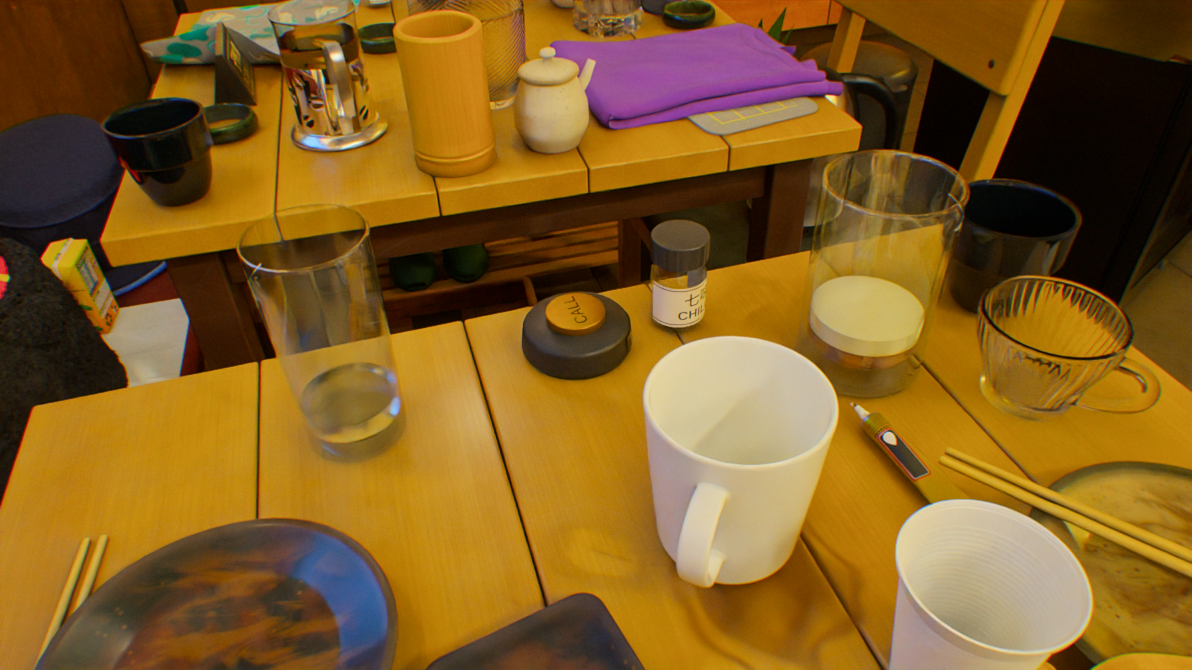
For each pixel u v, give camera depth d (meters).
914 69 1.793
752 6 2.710
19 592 0.436
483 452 0.503
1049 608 0.344
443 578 0.434
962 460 0.457
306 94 0.793
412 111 0.745
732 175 0.875
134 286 1.098
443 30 0.755
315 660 0.391
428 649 0.403
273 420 0.529
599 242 1.807
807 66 0.933
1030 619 0.356
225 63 0.877
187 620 0.409
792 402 0.426
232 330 0.818
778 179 0.878
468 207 0.772
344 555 0.425
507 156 0.802
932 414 0.517
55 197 1.030
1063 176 1.619
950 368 0.549
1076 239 1.654
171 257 0.728
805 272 0.639
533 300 1.385
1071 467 0.481
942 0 1.063
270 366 0.570
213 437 0.519
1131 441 0.495
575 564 0.439
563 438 0.510
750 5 2.706
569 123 0.777
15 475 0.500
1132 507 0.444
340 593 0.414
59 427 0.530
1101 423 0.507
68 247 0.990
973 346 0.566
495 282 1.431
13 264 0.832
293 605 0.414
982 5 1.002
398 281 1.680
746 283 0.630
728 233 1.159
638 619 0.413
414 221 0.812
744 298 0.615
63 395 0.854
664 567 0.436
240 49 0.968
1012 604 0.365
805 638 0.402
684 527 0.357
